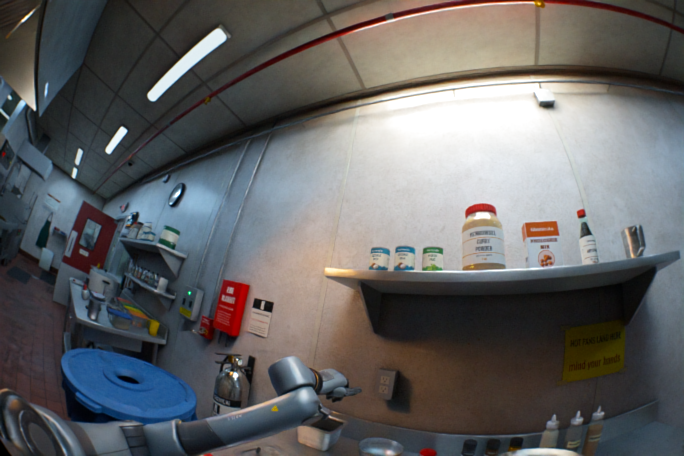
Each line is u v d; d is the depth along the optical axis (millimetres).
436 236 1017
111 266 2713
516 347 682
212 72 1575
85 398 325
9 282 1073
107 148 2589
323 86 1664
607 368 452
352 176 1366
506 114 1132
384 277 740
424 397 732
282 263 1287
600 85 913
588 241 571
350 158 1438
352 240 1178
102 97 1715
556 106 1012
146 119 2098
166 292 1627
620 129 771
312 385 383
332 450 610
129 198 3567
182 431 228
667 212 503
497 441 476
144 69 1475
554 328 644
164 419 516
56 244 3667
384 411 757
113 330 1035
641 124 698
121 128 2160
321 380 438
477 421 606
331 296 1086
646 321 425
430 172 1172
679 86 512
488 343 736
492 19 976
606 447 242
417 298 931
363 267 1090
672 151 536
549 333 646
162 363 1329
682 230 420
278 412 307
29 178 2769
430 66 1375
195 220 1899
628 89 795
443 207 1062
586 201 765
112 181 3952
